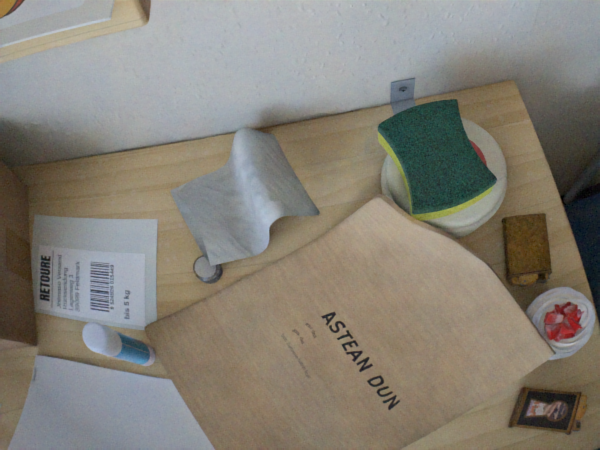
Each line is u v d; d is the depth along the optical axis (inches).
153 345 15.42
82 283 16.84
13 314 14.31
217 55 17.18
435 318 15.84
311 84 19.46
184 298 16.82
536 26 19.29
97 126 18.97
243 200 18.72
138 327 15.99
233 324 16.12
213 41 16.61
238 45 17.00
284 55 17.86
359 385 14.74
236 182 19.15
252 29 16.54
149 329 15.82
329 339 15.80
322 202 18.97
